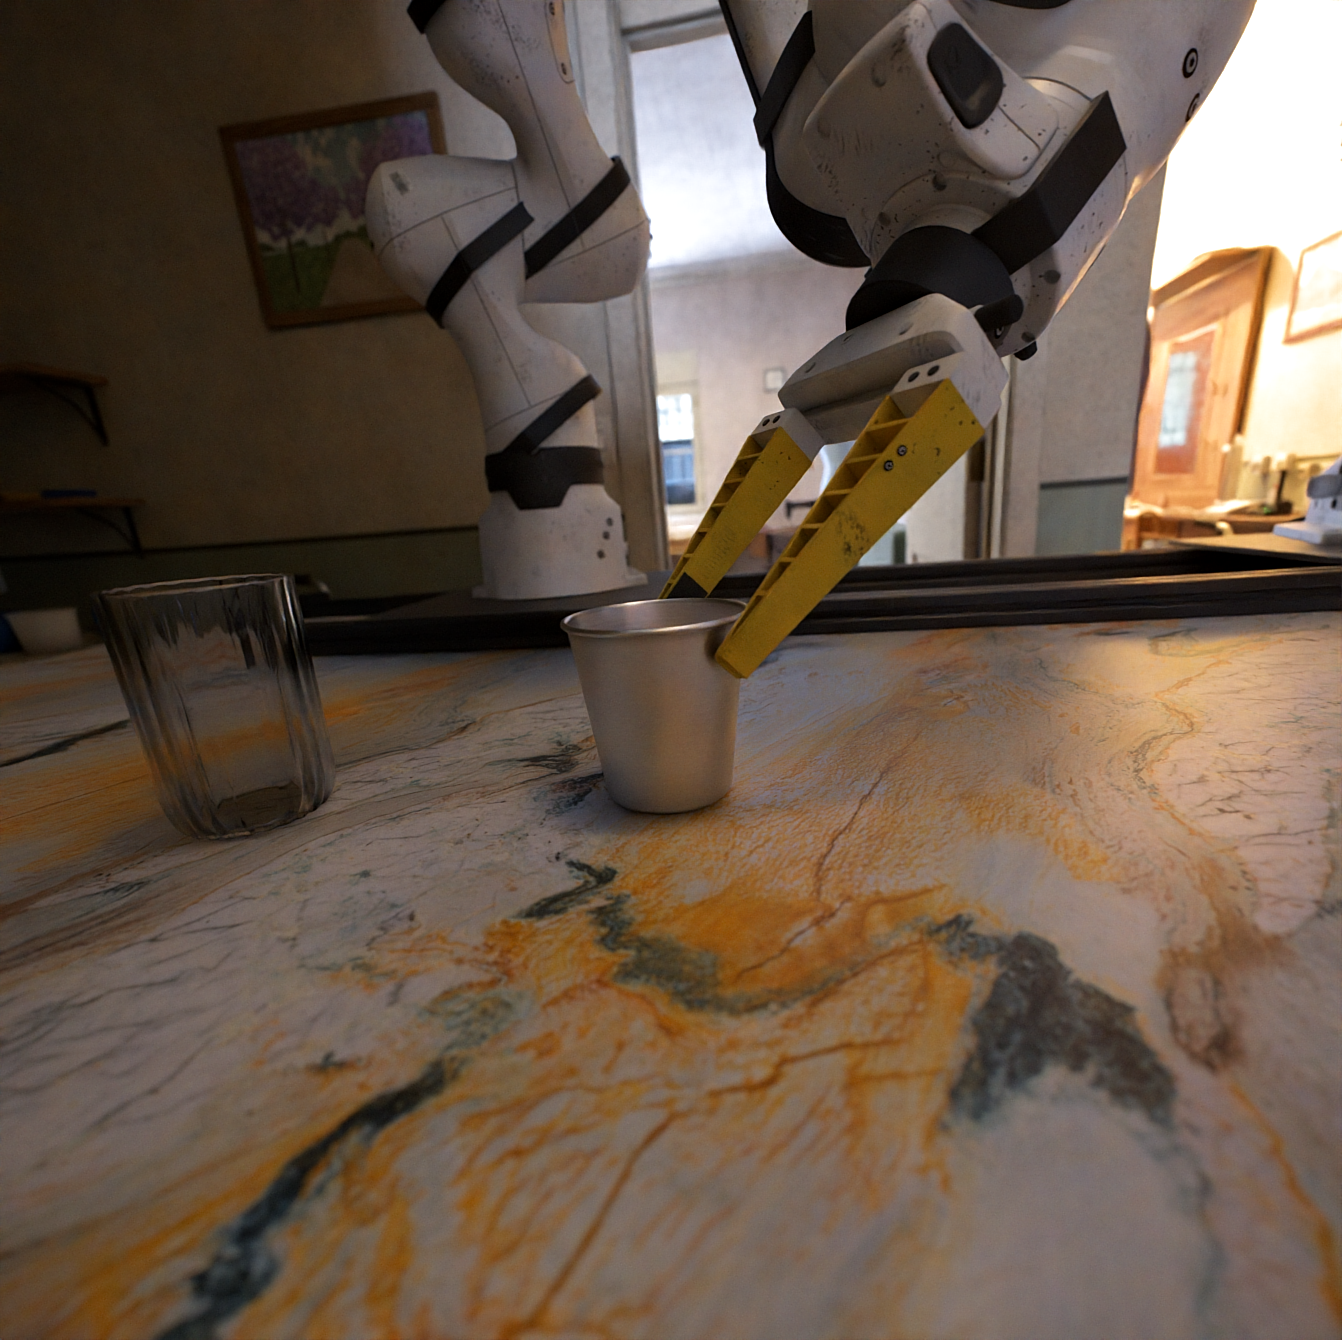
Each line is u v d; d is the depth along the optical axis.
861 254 0.382
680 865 0.223
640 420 1.650
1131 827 0.224
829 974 0.167
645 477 1.687
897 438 0.221
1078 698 0.357
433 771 0.324
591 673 0.246
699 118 3.386
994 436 1.619
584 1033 0.154
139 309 1.797
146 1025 0.169
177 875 0.242
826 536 0.227
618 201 0.597
